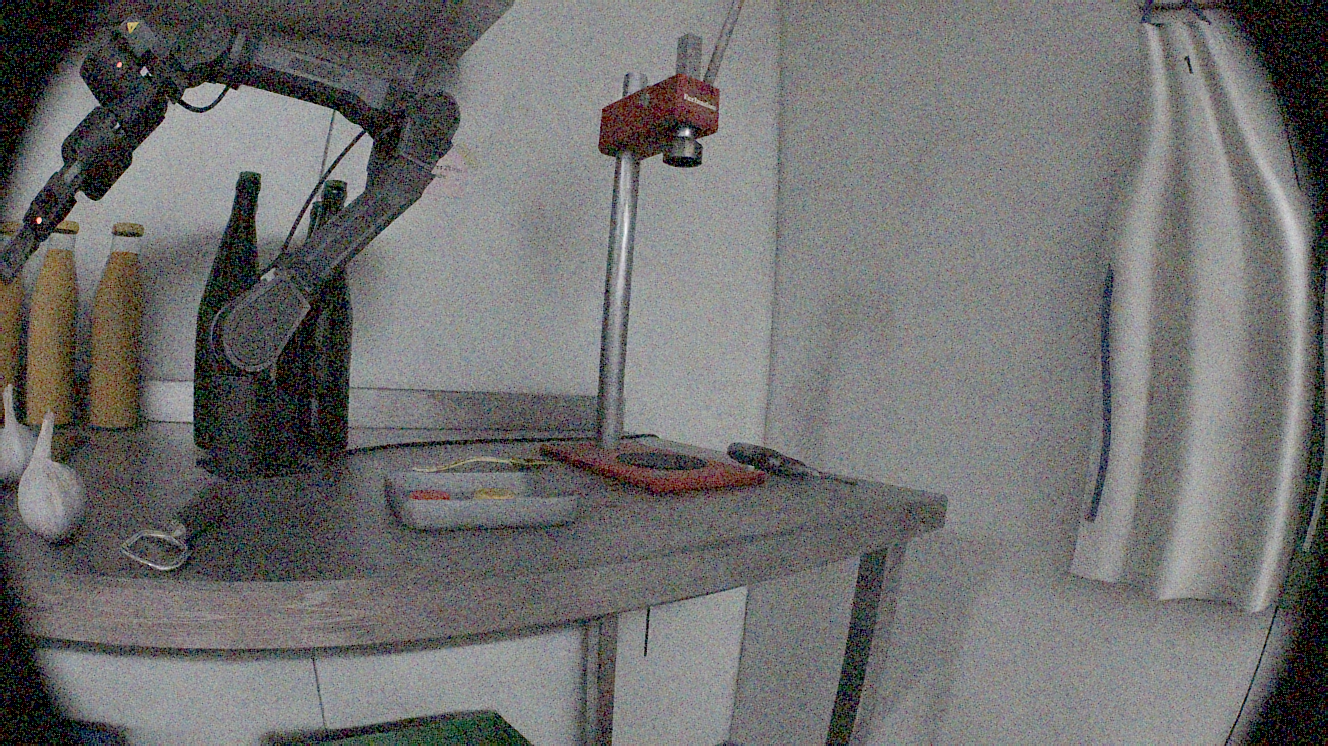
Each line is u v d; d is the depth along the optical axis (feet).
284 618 0.857
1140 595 2.353
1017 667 2.884
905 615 3.546
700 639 4.372
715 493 2.027
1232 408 1.965
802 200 4.350
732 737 4.638
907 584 3.561
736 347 4.374
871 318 3.885
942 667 3.283
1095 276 2.685
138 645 0.675
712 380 4.260
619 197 2.530
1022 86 2.939
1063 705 2.594
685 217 4.034
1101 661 2.466
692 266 4.094
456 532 1.328
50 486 0.657
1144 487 2.405
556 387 3.559
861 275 3.950
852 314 4.005
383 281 2.913
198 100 2.161
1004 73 3.024
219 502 1.068
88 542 0.748
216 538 0.986
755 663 4.514
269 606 0.841
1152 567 2.246
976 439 3.270
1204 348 2.057
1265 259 1.763
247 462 1.526
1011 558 3.025
